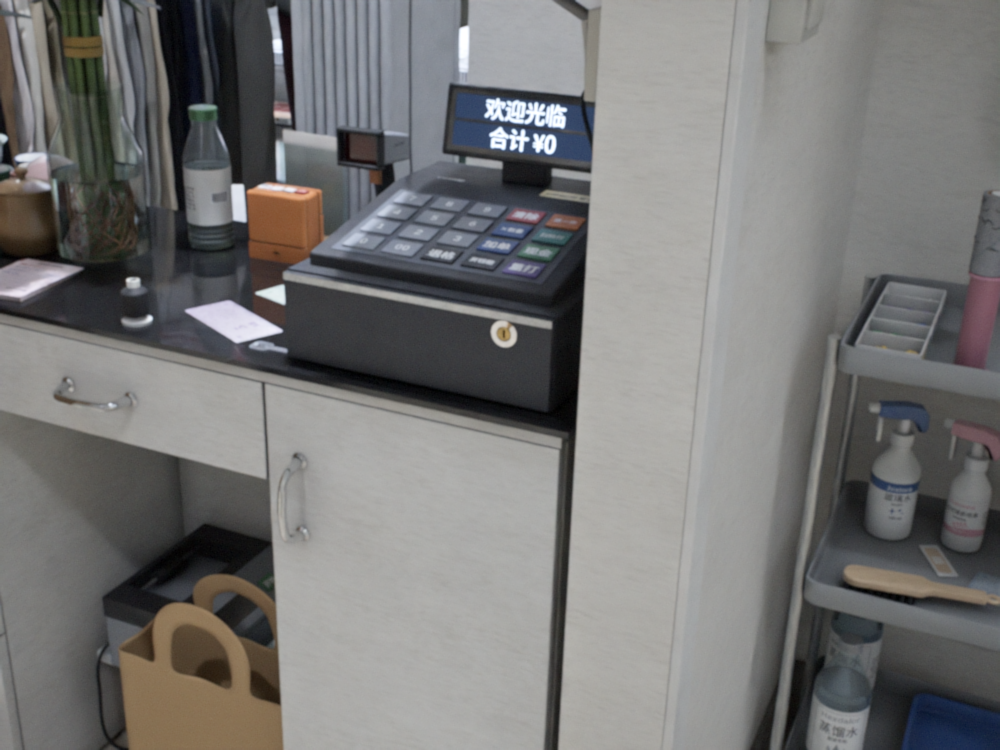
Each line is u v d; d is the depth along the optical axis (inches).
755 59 42.98
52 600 75.16
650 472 48.53
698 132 42.91
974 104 70.93
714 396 47.34
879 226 75.62
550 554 52.50
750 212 49.22
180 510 85.44
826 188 65.39
